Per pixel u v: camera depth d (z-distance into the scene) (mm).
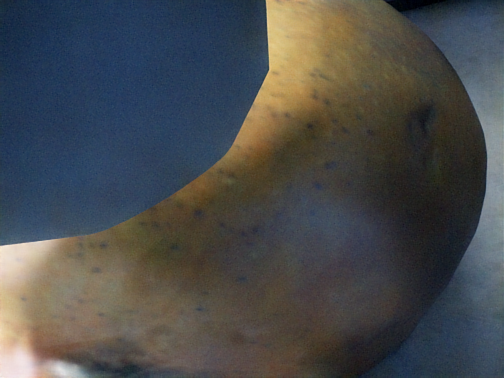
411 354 197
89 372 125
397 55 139
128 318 116
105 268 110
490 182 224
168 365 125
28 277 112
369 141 123
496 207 219
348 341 131
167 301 114
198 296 115
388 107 129
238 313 118
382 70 132
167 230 110
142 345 121
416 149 132
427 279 137
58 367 125
